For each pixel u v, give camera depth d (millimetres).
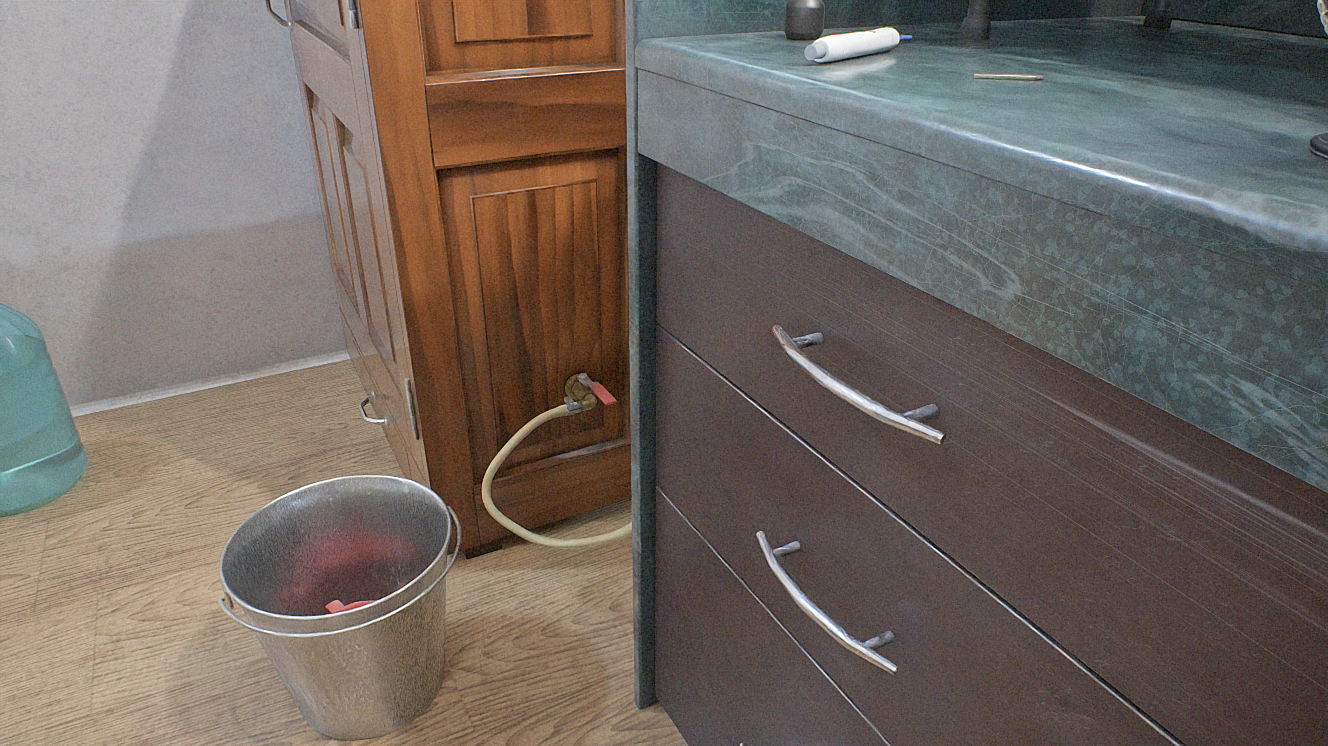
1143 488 393
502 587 1283
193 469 1546
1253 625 358
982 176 415
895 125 457
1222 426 335
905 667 591
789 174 554
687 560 889
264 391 1804
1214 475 360
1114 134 399
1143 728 421
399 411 1345
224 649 1164
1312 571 331
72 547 1347
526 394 1246
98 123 1522
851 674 655
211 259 1717
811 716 727
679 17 706
